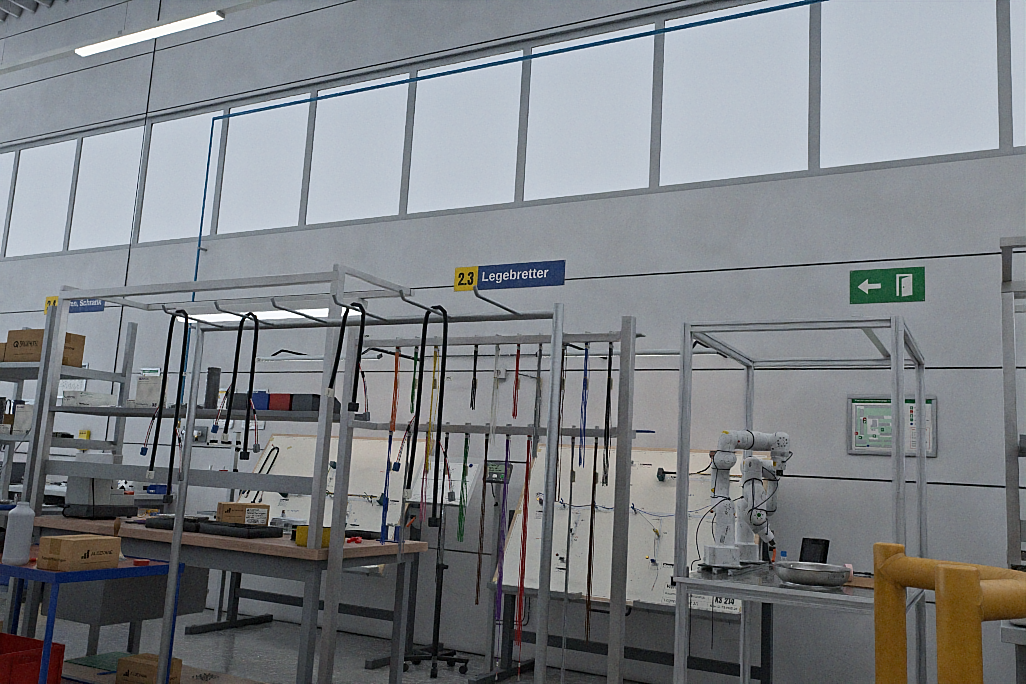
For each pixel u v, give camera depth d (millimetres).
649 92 6104
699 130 5884
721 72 5875
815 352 5256
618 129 6173
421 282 6708
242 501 6475
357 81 7386
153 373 7948
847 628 4940
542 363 6109
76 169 9024
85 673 4080
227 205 7920
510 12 6711
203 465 7484
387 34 7268
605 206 6070
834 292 5259
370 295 4101
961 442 4818
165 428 7772
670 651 5383
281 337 7295
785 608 5110
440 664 5626
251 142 7901
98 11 9220
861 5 5505
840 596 3161
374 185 7145
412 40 7130
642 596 4775
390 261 6881
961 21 5211
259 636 6193
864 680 4859
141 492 7294
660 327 5742
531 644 5819
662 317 5746
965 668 1703
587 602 3080
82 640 5743
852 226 5270
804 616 5055
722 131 5806
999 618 1788
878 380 5067
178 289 3995
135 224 8449
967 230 4971
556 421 2527
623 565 2850
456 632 6096
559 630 5742
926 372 4955
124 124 8771
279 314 4327
